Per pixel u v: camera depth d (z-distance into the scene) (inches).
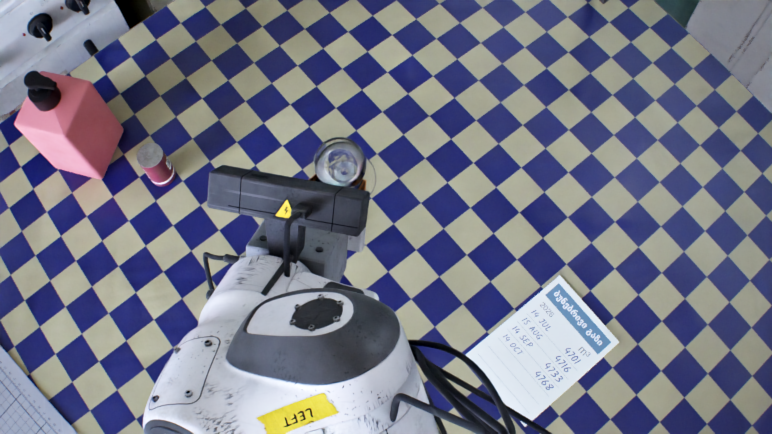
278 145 36.10
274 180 22.03
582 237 33.99
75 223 34.94
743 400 30.93
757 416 30.63
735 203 34.38
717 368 31.53
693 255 33.50
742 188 34.65
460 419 14.51
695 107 36.33
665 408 31.00
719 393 31.11
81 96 31.80
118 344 32.73
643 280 33.15
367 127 36.32
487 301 33.04
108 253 34.34
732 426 30.54
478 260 33.74
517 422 31.07
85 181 35.74
